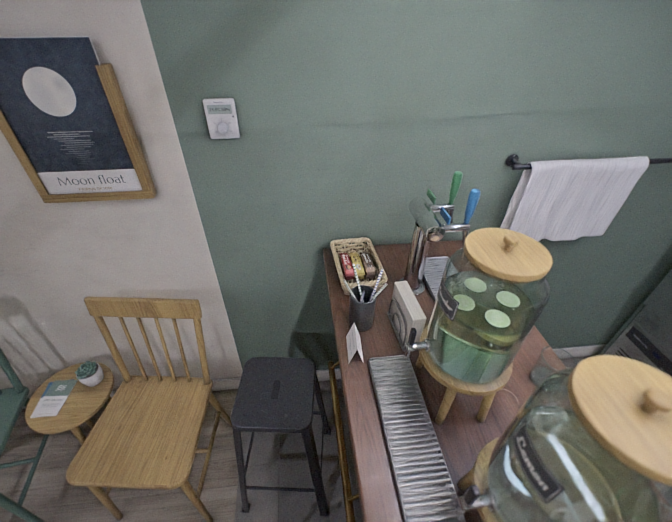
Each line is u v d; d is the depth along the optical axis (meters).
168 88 0.916
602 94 1.049
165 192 1.102
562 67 0.987
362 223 1.258
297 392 1.114
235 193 1.130
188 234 1.210
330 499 1.435
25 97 0.871
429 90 0.989
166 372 1.700
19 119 0.901
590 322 1.811
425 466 0.701
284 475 1.506
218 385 1.795
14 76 0.840
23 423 1.688
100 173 1.013
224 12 0.827
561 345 1.924
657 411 0.338
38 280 1.267
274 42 0.876
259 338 1.610
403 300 0.909
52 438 1.631
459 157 1.132
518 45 0.939
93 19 0.809
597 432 0.333
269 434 1.646
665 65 1.014
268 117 0.990
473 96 1.013
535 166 1.092
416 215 0.968
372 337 0.969
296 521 1.375
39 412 1.270
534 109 1.057
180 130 0.987
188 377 1.358
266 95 0.952
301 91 0.955
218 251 1.270
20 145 0.936
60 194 1.034
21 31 0.809
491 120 1.064
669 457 0.312
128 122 0.937
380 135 1.058
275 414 1.055
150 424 1.239
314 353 1.729
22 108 0.885
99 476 1.105
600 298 1.690
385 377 0.864
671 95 1.074
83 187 1.034
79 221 1.134
